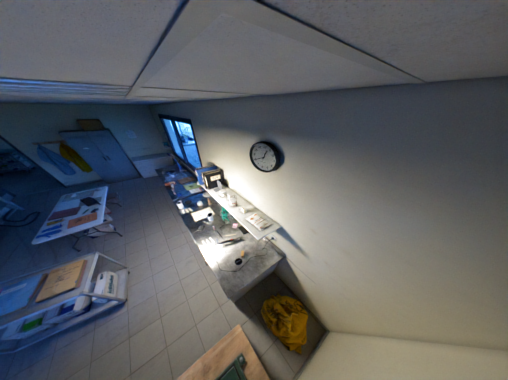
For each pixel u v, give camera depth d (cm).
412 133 43.2
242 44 15.3
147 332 148.4
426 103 38.9
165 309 165.3
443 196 44.0
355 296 93.5
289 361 131.8
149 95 83.1
